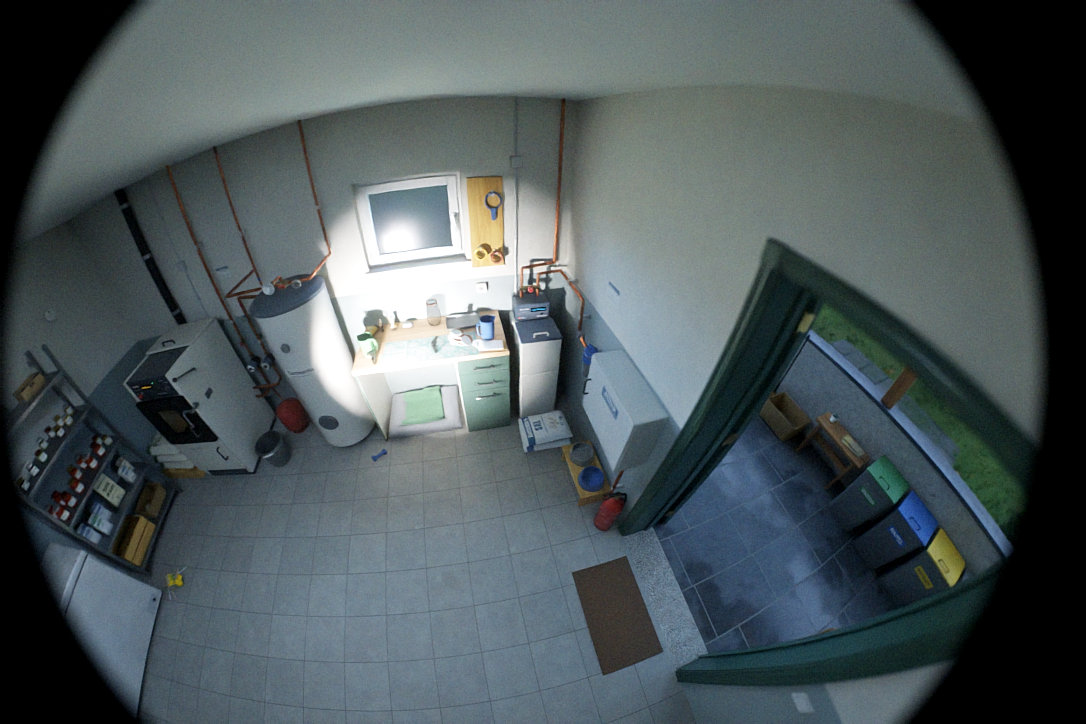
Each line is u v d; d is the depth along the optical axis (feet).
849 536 5.664
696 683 3.521
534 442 8.238
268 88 1.992
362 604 5.228
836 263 1.816
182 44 0.659
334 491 7.291
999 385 0.679
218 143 4.055
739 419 4.350
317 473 7.650
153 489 5.669
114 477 4.524
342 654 4.338
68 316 3.511
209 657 3.413
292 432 8.668
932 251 1.039
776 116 1.943
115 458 4.702
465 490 7.629
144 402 4.681
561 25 1.543
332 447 8.381
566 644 4.870
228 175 4.799
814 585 4.963
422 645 4.743
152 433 6.320
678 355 4.263
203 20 0.581
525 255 8.077
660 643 4.722
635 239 4.907
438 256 7.825
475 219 7.117
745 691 2.526
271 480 7.265
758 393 3.924
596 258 6.537
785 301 2.659
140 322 5.807
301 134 4.725
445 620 5.187
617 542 6.560
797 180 1.976
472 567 6.122
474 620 5.230
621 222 5.242
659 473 4.943
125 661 2.113
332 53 1.625
